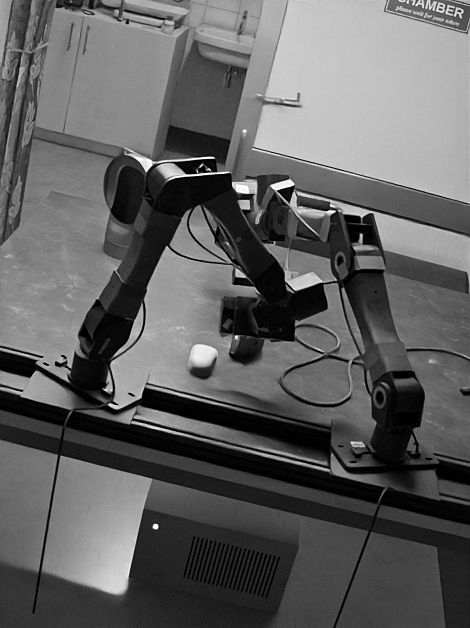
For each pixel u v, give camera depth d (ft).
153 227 5.327
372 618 7.998
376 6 9.655
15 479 8.612
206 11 19.755
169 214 5.337
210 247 8.424
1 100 11.233
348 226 5.981
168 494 7.753
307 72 10.002
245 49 18.672
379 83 9.954
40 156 18.884
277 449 5.822
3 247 7.503
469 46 9.691
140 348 6.557
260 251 5.662
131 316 5.539
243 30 19.539
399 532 5.642
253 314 5.908
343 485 5.562
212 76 20.266
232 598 7.788
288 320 6.366
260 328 6.040
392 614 8.094
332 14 9.741
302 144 10.302
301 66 9.985
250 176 10.453
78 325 6.650
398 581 8.508
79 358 5.604
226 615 7.668
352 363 7.052
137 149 19.532
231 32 19.587
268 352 6.916
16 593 7.356
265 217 6.847
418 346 7.562
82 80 19.115
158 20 18.978
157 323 6.937
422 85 9.906
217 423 5.934
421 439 6.296
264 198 6.832
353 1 9.664
